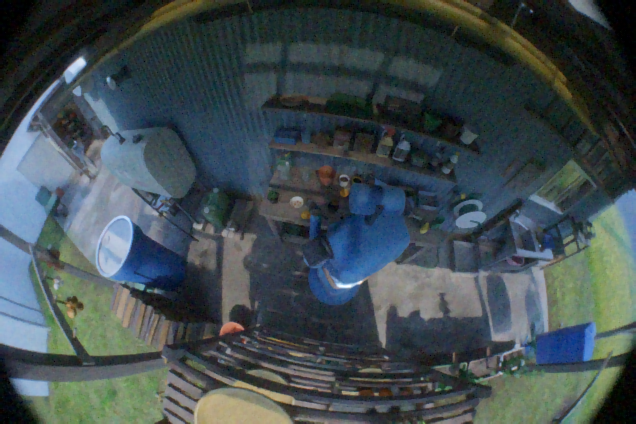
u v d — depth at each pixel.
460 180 1.406
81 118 3.107
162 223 2.287
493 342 1.271
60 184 2.606
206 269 2.001
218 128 1.488
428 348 1.545
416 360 1.185
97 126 3.417
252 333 1.255
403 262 1.951
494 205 1.515
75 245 1.916
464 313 1.702
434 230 1.429
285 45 0.839
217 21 0.690
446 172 1.203
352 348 1.613
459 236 2.214
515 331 1.417
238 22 0.703
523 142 0.827
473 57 0.594
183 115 1.382
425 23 0.476
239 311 1.785
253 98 1.186
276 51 0.877
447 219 1.942
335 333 1.700
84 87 0.794
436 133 0.958
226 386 0.387
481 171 1.238
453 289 1.875
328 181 1.556
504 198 1.372
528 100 0.581
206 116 1.368
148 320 1.029
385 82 0.920
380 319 1.761
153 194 2.338
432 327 1.666
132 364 0.484
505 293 1.746
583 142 0.438
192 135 1.597
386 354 1.190
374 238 0.733
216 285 1.913
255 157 1.753
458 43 0.570
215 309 1.773
